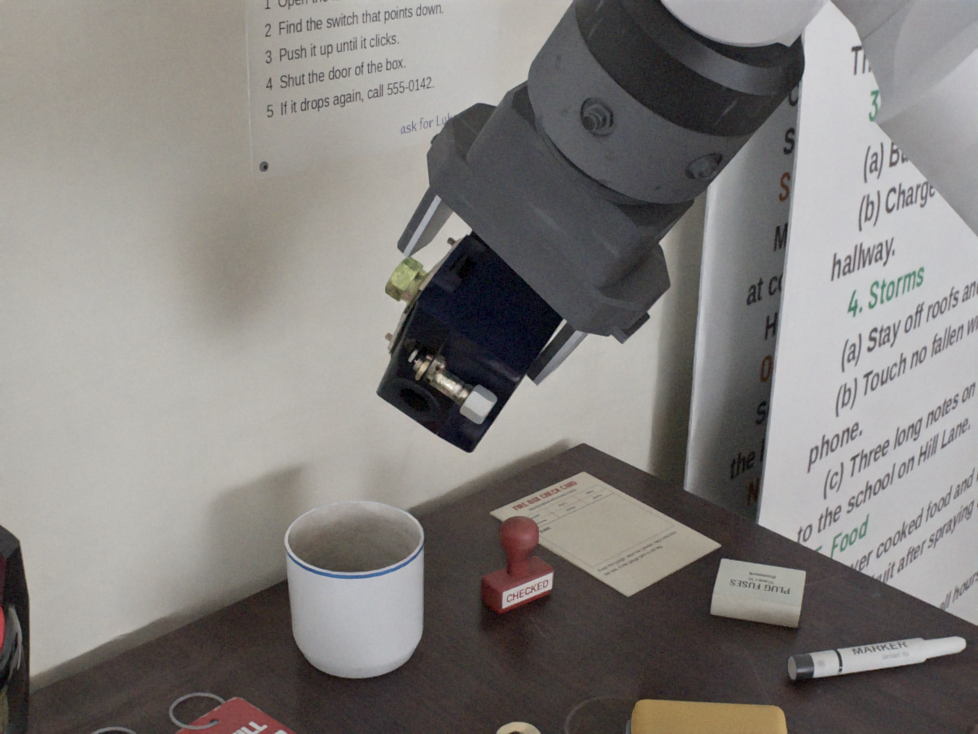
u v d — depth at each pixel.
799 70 0.469
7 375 0.709
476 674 0.799
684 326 1.175
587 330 0.554
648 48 0.444
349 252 0.864
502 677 0.796
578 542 0.941
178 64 0.725
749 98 0.452
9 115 0.660
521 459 1.066
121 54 0.696
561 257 0.539
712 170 0.484
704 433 1.167
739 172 1.080
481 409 0.592
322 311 0.864
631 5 0.444
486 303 0.587
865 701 0.773
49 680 0.793
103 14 0.680
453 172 0.549
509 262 0.556
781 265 1.177
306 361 0.867
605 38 0.455
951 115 0.412
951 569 1.528
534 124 0.516
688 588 0.890
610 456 1.065
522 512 0.979
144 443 0.793
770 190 1.124
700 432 1.162
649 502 0.998
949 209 1.211
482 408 0.592
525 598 0.865
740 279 1.134
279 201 0.809
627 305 0.542
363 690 0.781
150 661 0.799
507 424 1.039
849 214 1.073
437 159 0.558
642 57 0.447
